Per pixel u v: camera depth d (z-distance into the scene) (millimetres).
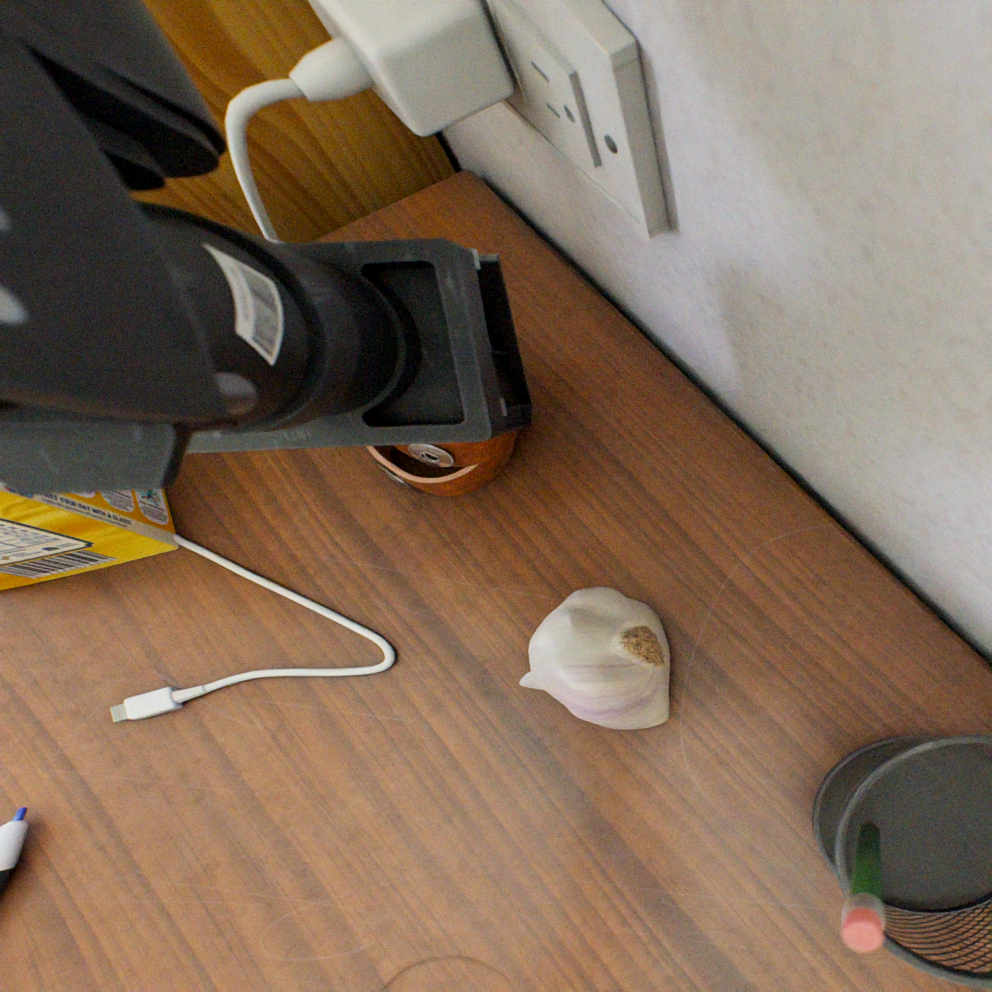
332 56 242
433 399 259
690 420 364
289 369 182
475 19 237
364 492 361
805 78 160
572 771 321
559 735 325
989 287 160
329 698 334
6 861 315
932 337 190
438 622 342
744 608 337
